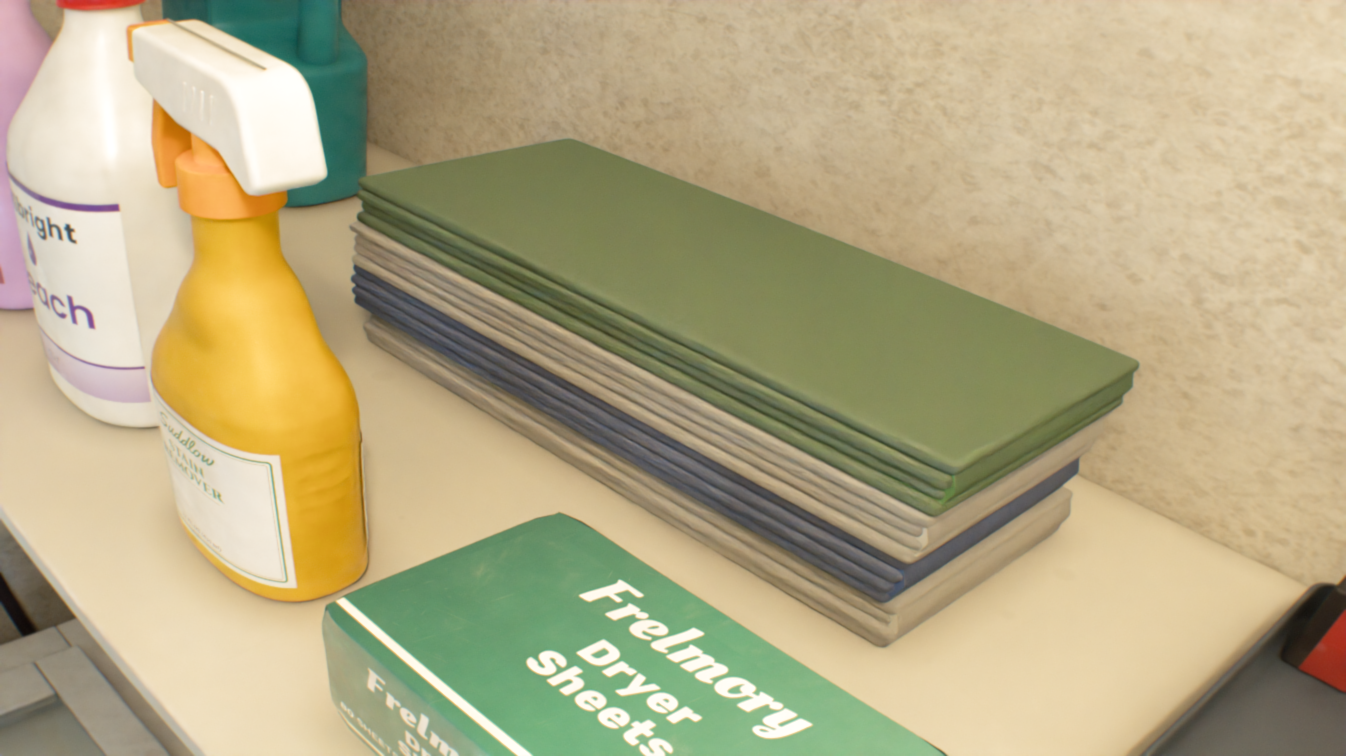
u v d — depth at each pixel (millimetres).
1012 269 553
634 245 509
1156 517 539
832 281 495
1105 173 499
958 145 546
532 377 516
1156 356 516
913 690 423
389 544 470
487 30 755
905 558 406
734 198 661
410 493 503
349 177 778
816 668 429
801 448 419
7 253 582
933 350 447
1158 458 535
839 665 432
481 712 313
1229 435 505
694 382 447
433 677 324
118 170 439
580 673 331
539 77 737
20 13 532
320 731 376
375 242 558
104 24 431
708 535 481
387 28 834
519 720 312
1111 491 557
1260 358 481
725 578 472
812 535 434
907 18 537
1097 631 461
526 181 567
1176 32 451
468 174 569
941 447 384
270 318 372
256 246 363
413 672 324
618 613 357
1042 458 446
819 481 421
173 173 383
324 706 386
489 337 524
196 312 370
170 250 471
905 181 576
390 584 358
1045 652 447
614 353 471
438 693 318
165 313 487
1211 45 443
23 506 462
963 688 425
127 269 465
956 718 411
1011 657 443
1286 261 457
